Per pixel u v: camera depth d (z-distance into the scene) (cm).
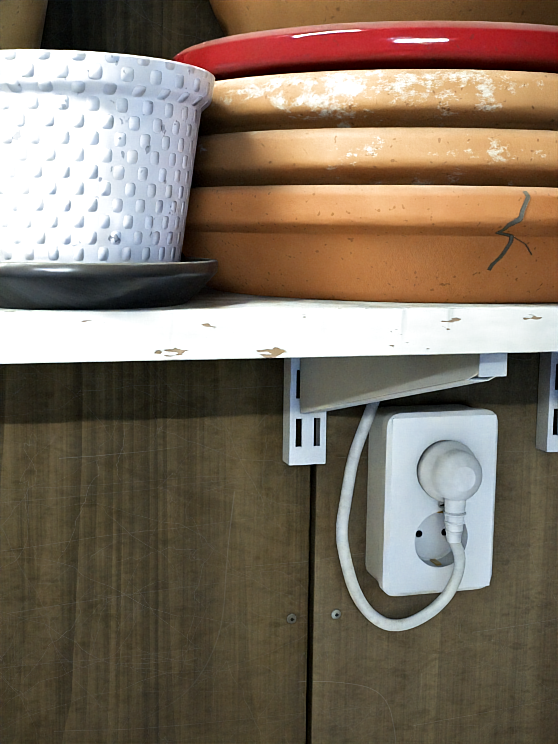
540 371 75.3
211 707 72.0
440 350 40.2
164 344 37.2
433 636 76.0
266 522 71.3
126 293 36.5
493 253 40.7
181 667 71.0
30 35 46.6
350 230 40.3
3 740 68.3
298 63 40.7
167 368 68.0
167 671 70.8
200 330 37.5
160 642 70.4
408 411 69.5
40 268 35.1
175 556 69.9
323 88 39.6
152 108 36.4
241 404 69.8
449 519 68.1
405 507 69.6
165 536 69.5
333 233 40.8
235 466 70.2
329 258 41.7
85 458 67.3
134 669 70.1
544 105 39.2
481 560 71.7
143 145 36.6
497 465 75.6
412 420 68.9
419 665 76.0
